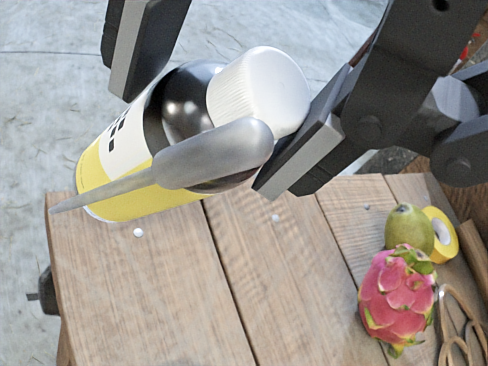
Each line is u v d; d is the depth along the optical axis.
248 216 0.382
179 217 0.347
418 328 0.321
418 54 0.052
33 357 0.895
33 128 1.298
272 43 2.369
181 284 0.312
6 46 1.433
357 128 0.072
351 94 0.069
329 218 0.432
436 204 0.556
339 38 2.904
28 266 1.037
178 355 0.277
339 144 0.086
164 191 0.119
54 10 1.686
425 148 0.076
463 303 0.444
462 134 0.065
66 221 0.296
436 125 0.071
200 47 2.008
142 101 0.112
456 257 0.508
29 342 0.915
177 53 1.895
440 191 0.584
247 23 2.380
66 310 0.258
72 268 0.278
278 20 2.600
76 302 0.265
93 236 0.300
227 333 0.305
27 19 1.573
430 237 0.395
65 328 0.258
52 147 1.295
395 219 0.407
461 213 0.566
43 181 1.210
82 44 1.640
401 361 0.362
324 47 2.677
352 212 0.456
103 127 1.445
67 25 1.667
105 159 0.136
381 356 0.355
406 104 0.065
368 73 0.064
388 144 0.073
